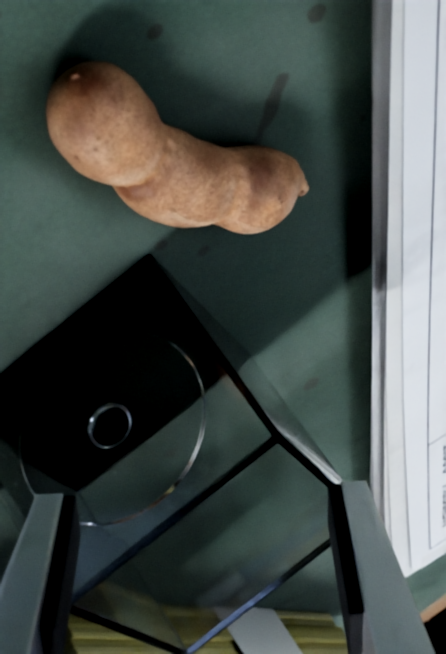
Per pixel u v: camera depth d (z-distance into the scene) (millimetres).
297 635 609
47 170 319
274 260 400
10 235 329
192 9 305
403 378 481
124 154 297
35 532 176
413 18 327
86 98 286
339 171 384
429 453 546
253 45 325
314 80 348
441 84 357
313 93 352
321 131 366
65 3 284
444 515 607
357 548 173
